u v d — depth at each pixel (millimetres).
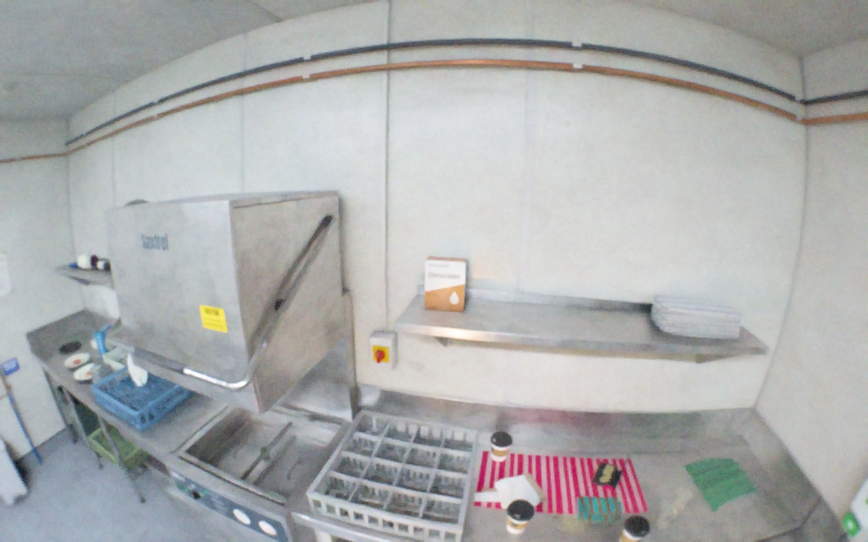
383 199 1280
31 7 406
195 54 1330
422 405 1467
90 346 1832
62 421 1761
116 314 1962
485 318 1126
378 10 1120
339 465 1180
